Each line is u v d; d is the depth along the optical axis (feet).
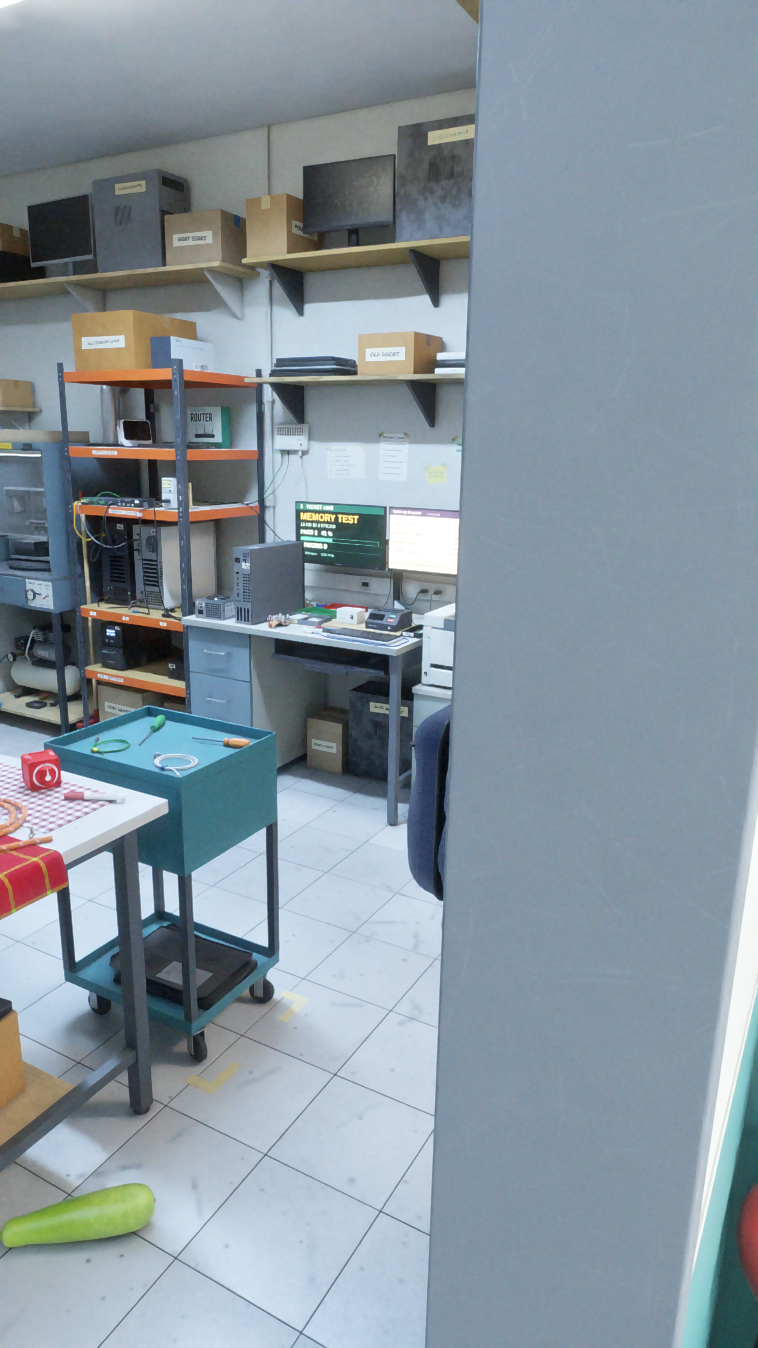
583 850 1.170
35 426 16.760
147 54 10.633
